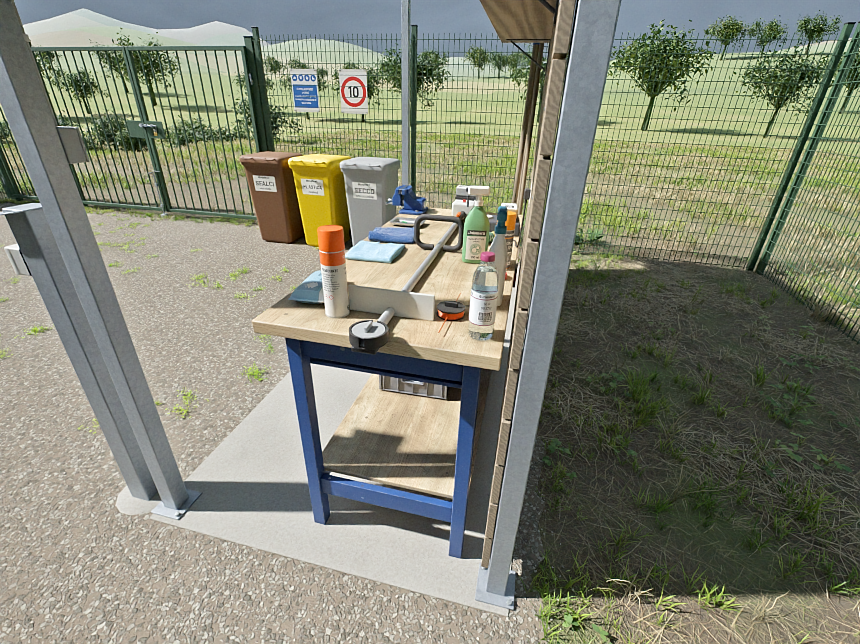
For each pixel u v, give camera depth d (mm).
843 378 2409
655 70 38240
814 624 1220
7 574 1280
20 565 1307
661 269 4047
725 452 1836
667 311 3174
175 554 1356
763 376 2404
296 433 1871
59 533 1408
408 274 1377
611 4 578
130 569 1307
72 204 1010
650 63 38757
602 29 593
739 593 1296
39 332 2614
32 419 1904
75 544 1373
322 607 1226
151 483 1533
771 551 1426
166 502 1485
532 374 880
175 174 7992
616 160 12807
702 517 1541
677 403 2154
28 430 1841
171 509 1495
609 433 1937
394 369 1086
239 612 1207
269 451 1769
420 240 1617
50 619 1173
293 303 1150
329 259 1000
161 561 1334
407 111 3519
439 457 1445
